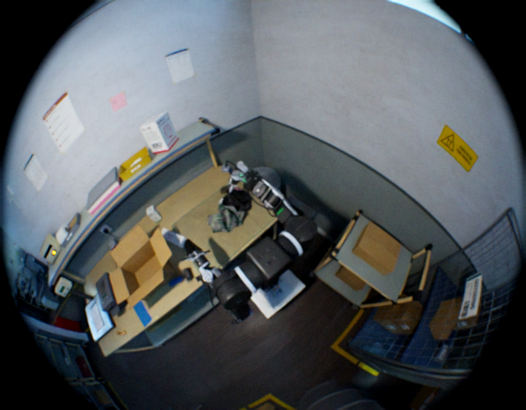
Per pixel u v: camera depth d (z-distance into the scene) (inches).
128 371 25.50
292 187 65.77
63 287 11.42
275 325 48.84
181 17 12.43
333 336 43.40
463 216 14.74
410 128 19.12
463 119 7.37
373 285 29.19
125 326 20.71
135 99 20.98
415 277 34.85
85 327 31.50
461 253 16.44
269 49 28.45
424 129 16.52
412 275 33.94
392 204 32.98
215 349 42.82
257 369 37.76
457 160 12.58
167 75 22.58
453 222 17.88
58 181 13.00
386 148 26.55
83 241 24.31
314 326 47.11
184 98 29.81
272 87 38.59
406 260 30.60
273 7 15.94
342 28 13.64
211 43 22.80
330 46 18.96
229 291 15.56
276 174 68.76
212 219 35.90
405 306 29.89
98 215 20.11
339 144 36.37
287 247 18.63
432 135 15.60
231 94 38.10
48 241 10.32
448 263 21.17
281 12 16.65
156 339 37.13
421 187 23.46
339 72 22.76
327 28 15.51
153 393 21.35
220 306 53.91
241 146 54.62
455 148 11.99
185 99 30.18
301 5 12.78
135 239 27.50
